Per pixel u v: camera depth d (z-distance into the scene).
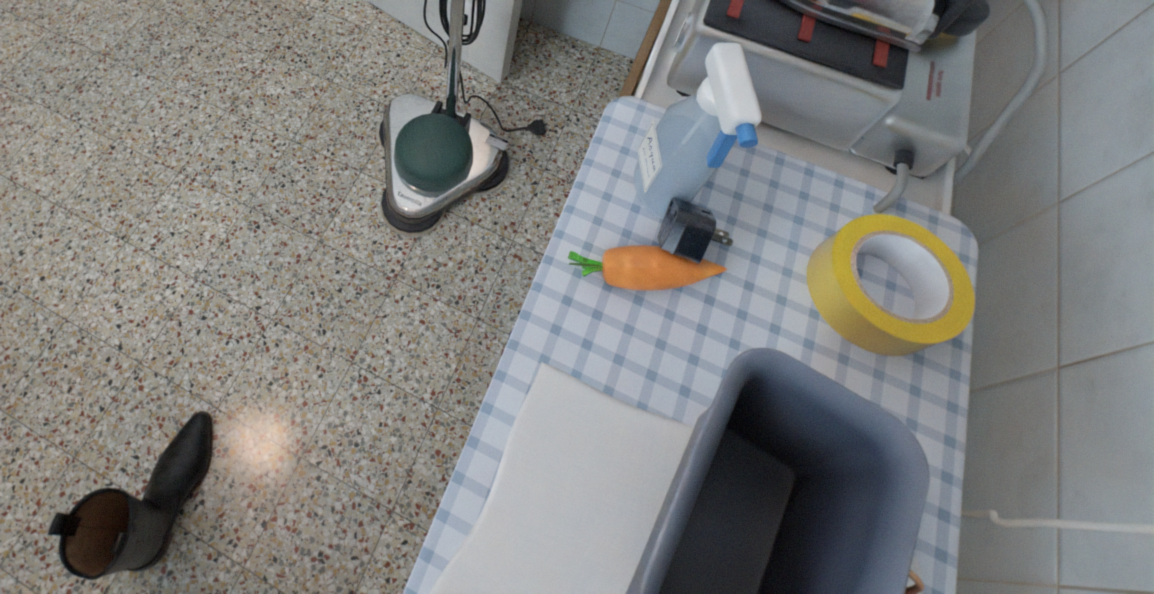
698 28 0.714
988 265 0.870
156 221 1.641
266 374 1.451
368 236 1.616
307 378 1.446
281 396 1.427
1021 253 0.819
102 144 1.757
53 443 1.383
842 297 0.613
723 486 0.569
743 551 0.544
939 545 0.550
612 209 0.709
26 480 1.347
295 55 1.905
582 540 0.553
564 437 0.594
